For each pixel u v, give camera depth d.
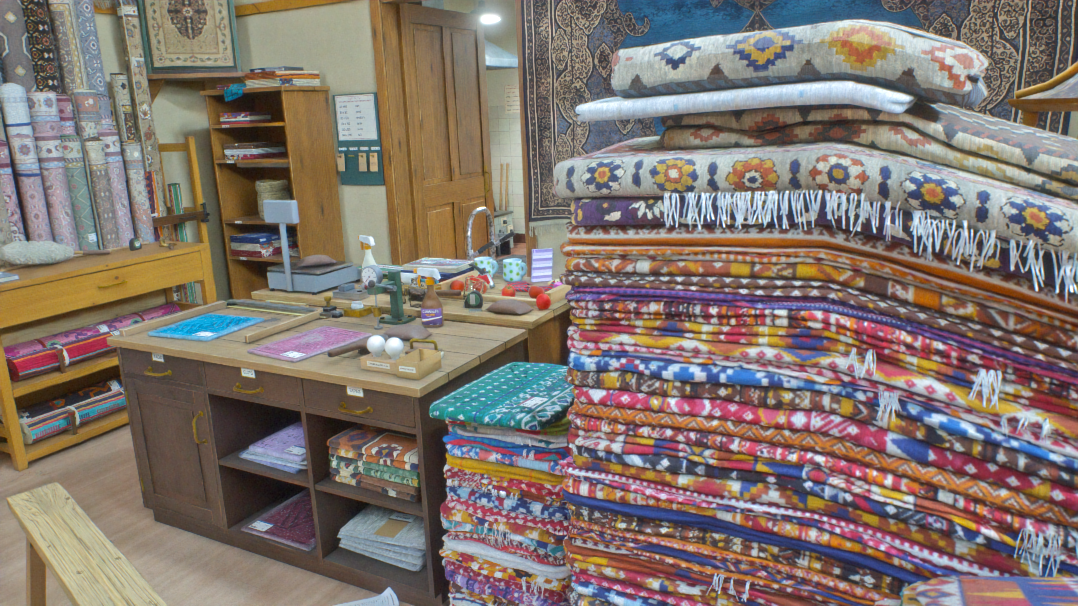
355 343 2.572
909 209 1.298
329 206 5.435
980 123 1.444
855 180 1.313
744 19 3.957
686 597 1.704
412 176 5.471
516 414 2.051
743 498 1.557
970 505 1.362
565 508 2.117
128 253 4.294
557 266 4.850
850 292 1.385
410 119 5.396
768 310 1.451
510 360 2.771
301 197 5.196
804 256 1.424
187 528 3.086
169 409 2.908
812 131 1.441
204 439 2.840
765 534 1.571
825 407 1.446
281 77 5.039
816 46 1.351
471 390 2.285
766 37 1.397
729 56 1.420
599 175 1.529
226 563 2.857
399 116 5.283
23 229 4.139
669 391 1.588
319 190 5.338
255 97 5.670
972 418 1.334
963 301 1.313
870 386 1.392
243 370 2.651
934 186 1.266
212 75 5.496
